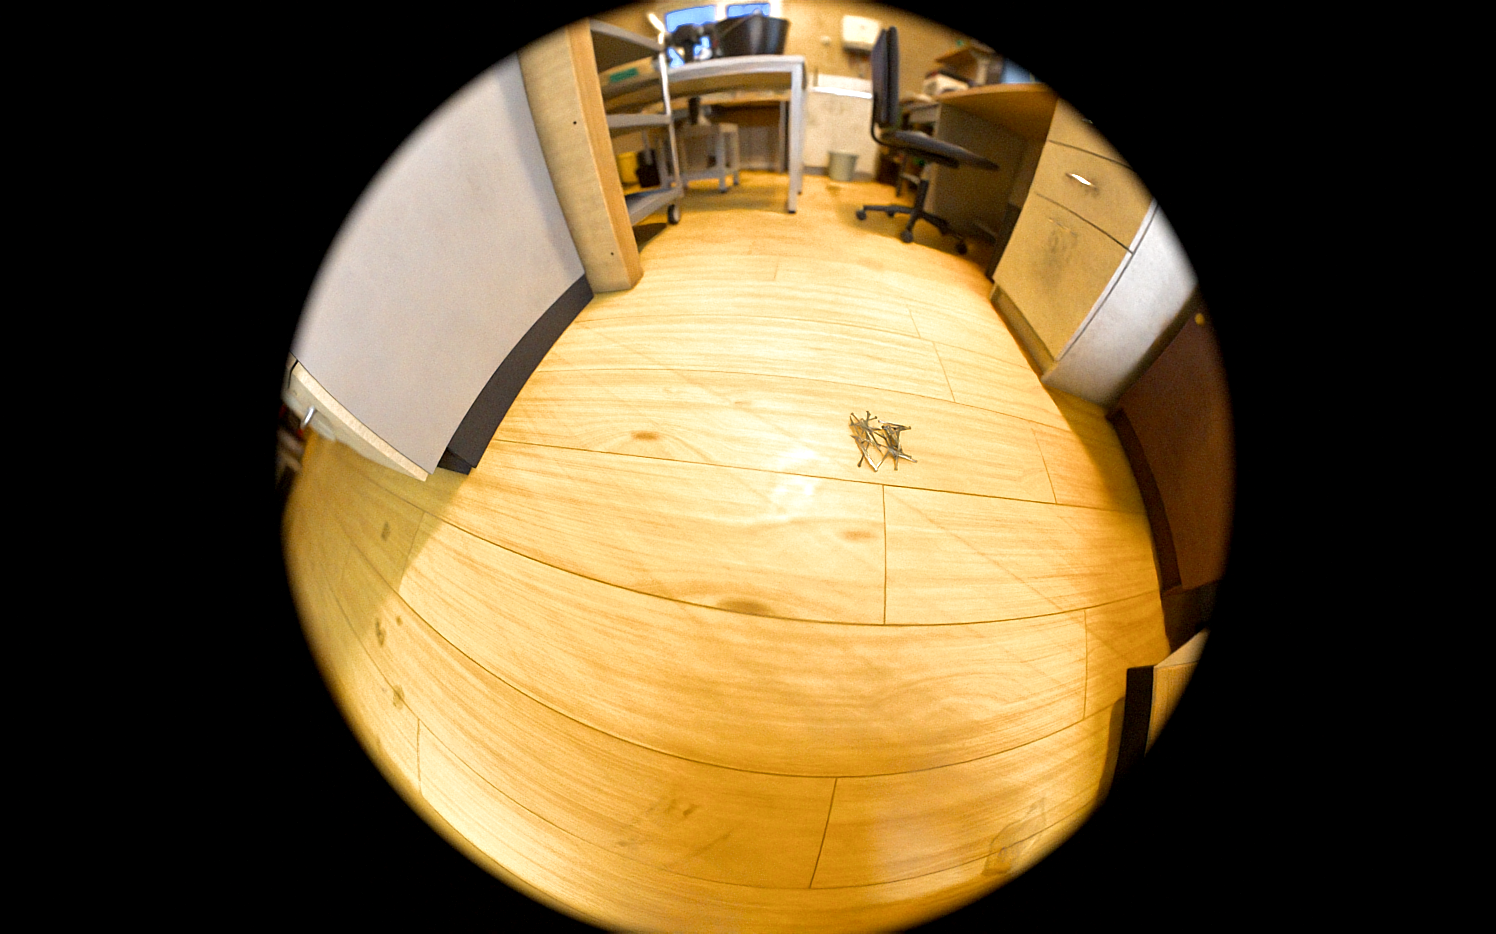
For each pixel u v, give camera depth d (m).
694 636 0.308
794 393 0.483
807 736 0.248
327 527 0.337
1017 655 0.262
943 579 0.328
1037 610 0.288
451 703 0.222
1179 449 0.221
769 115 1.665
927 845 0.144
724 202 1.236
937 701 0.252
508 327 0.446
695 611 0.323
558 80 0.181
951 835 0.145
